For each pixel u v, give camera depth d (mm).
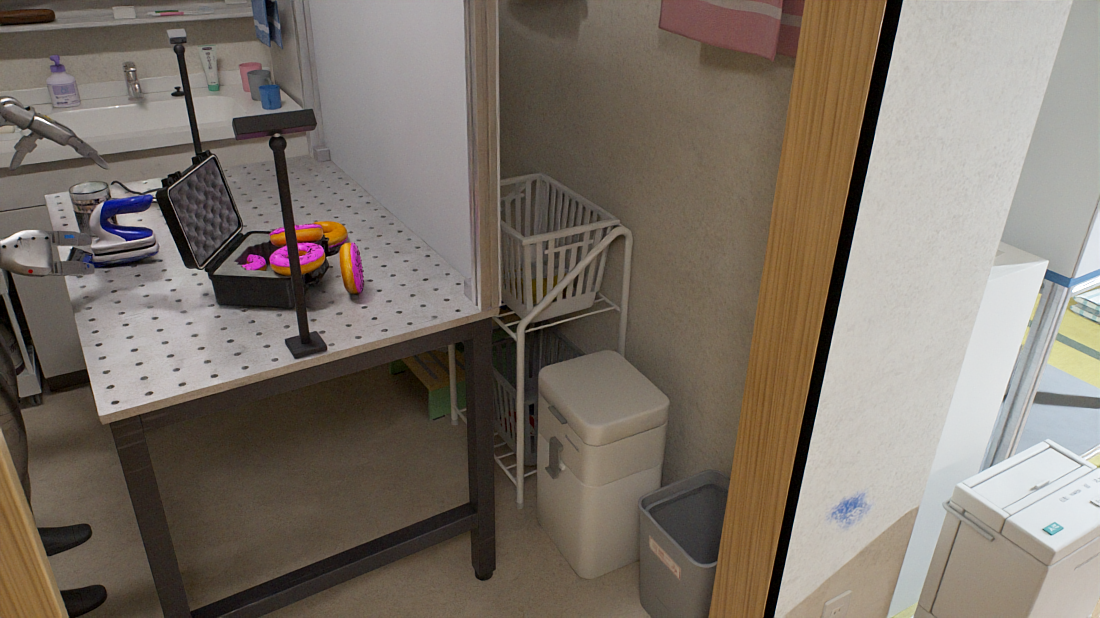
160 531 1484
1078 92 1550
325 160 2409
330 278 1762
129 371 1439
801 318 1228
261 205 2107
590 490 1888
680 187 1847
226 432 2495
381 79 1923
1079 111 1556
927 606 1740
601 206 2149
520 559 2075
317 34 2248
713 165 1735
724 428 1907
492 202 1557
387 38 1834
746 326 1759
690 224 1846
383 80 1914
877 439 1422
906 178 1154
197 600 1943
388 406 2628
